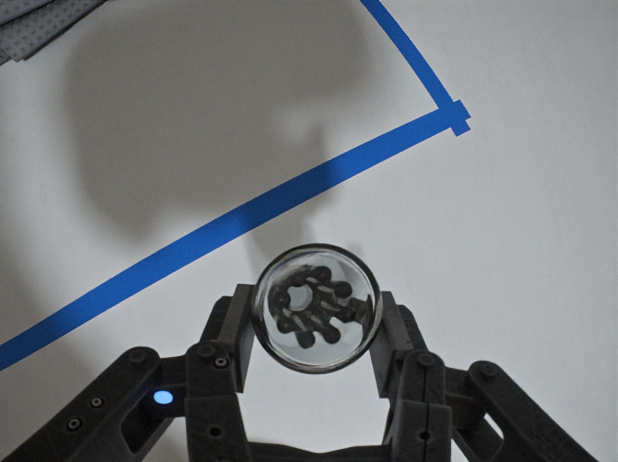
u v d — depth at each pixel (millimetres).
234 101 219
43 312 187
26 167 195
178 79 216
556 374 228
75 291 192
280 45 227
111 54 212
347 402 207
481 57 250
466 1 258
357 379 209
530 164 244
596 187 254
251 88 221
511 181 239
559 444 59
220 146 214
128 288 197
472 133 239
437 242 225
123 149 206
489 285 227
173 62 217
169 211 206
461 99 241
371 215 221
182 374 86
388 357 100
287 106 223
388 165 227
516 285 230
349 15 238
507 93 249
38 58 204
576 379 230
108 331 193
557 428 63
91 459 57
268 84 223
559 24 273
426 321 219
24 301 185
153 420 84
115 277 197
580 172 252
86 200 199
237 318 106
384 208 223
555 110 256
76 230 196
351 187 222
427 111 236
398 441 60
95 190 201
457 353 219
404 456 56
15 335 182
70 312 190
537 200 241
